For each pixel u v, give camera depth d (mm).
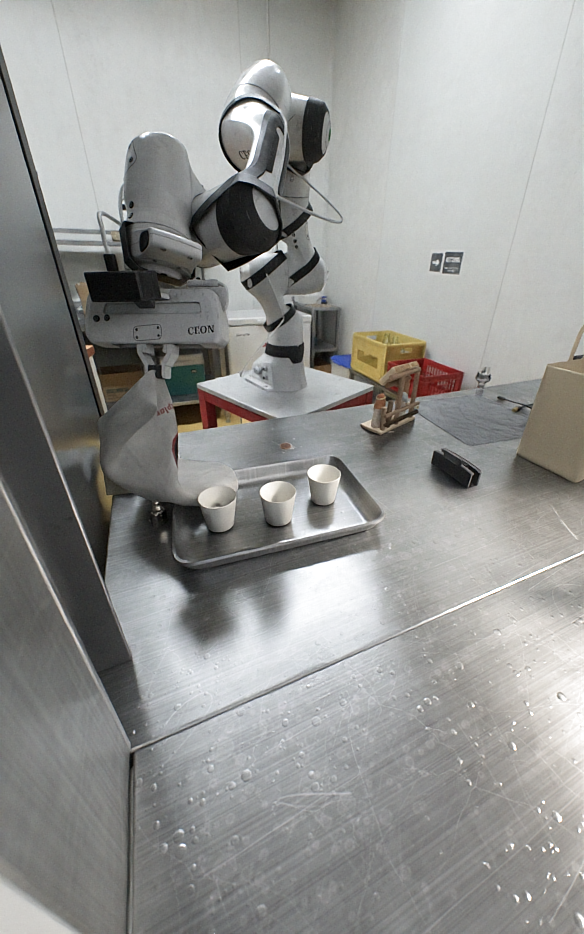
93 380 726
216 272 3247
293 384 1121
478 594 431
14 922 143
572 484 649
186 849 242
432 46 1993
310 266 977
